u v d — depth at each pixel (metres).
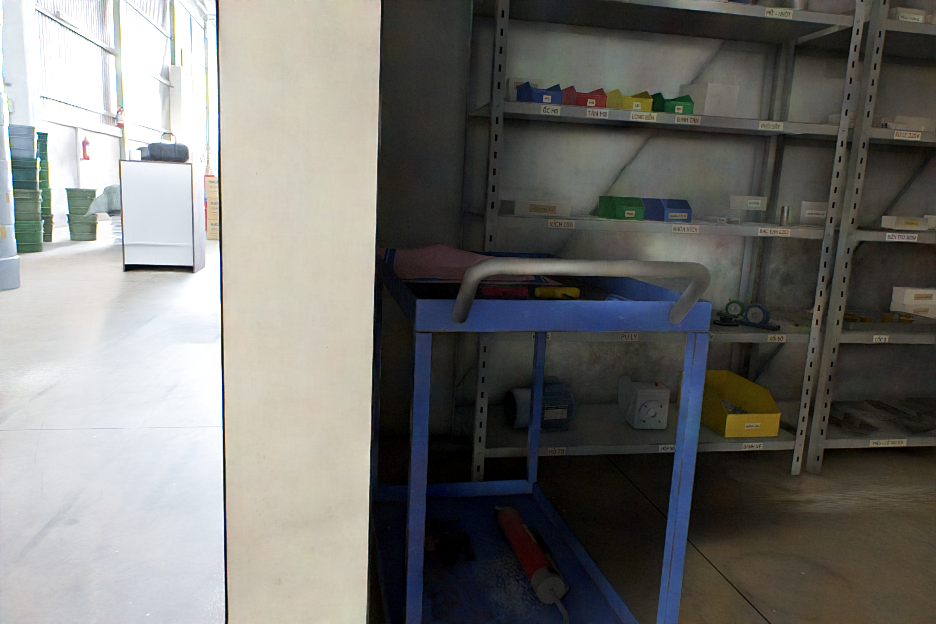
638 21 2.312
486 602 1.293
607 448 2.246
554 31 2.394
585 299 1.196
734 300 2.535
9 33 9.602
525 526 1.487
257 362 0.648
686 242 2.650
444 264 1.591
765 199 2.482
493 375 2.605
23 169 7.663
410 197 2.427
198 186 6.879
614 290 1.295
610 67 2.472
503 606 1.283
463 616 1.247
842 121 2.182
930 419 2.685
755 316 2.389
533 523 1.613
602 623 1.246
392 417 2.563
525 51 2.408
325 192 0.631
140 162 6.517
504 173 2.472
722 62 2.544
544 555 1.375
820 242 2.754
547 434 2.313
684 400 1.007
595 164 2.528
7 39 9.610
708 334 0.983
